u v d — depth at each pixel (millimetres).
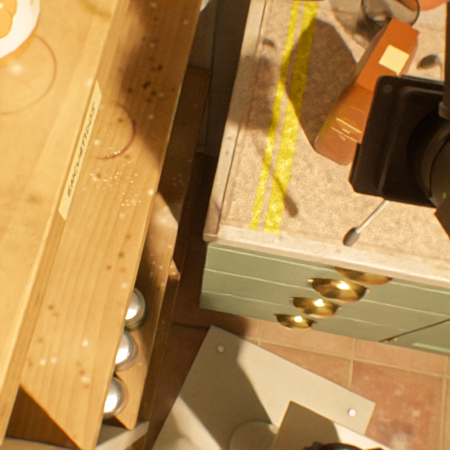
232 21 1085
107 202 610
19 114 286
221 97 1358
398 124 305
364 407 1468
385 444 1456
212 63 1184
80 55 298
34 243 266
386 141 319
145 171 623
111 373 568
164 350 1416
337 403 1468
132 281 590
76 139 285
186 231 1501
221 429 1435
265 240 668
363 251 670
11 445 478
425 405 1490
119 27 327
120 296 580
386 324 1182
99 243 596
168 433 1426
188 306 1540
